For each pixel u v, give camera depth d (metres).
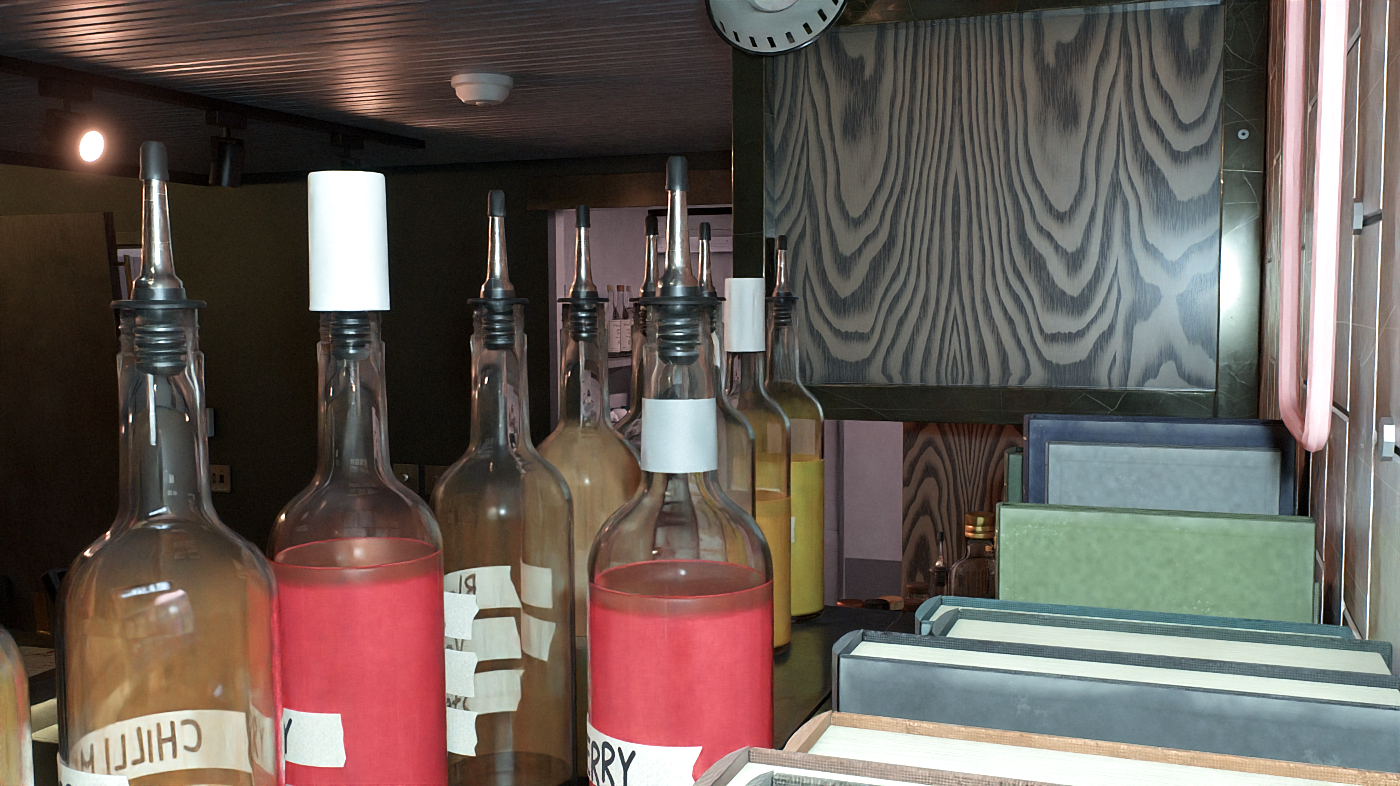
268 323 4.061
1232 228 1.144
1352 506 0.504
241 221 4.070
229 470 4.145
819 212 1.311
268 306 4.056
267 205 4.031
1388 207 0.429
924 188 1.272
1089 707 0.339
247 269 4.075
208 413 4.138
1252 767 0.298
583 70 2.273
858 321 1.305
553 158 3.674
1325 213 0.375
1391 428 0.407
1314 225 0.379
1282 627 0.423
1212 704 0.328
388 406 3.927
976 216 1.256
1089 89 1.212
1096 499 0.703
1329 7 0.367
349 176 0.579
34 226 2.951
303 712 0.575
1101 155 1.212
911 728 0.326
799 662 1.095
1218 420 0.718
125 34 1.931
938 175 1.267
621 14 1.816
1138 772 0.299
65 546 3.073
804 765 0.291
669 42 2.018
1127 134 1.203
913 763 0.305
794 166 1.317
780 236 1.230
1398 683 0.337
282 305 4.038
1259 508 0.674
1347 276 0.536
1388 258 0.427
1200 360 1.194
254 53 2.086
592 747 0.548
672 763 0.523
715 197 3.504
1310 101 0.719
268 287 4.051
